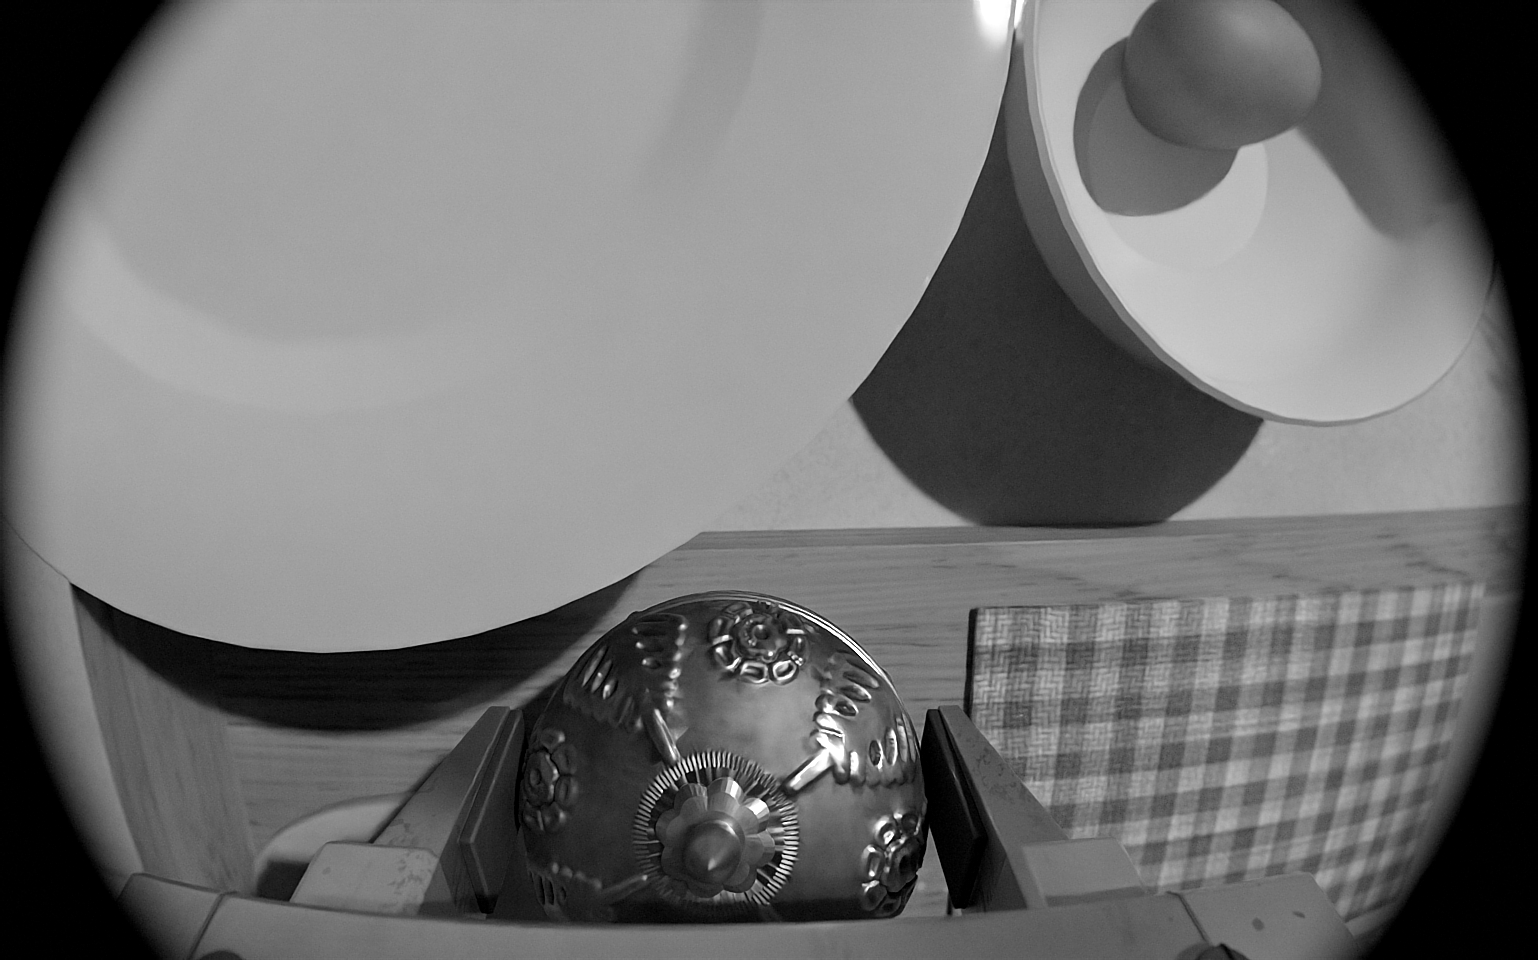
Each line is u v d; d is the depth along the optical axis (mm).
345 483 92
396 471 93
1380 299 166
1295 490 206
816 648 99
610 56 94
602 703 94
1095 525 197
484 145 94
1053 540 178
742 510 195
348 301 96
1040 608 176
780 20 89
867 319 89
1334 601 183
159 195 92
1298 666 185
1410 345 151
